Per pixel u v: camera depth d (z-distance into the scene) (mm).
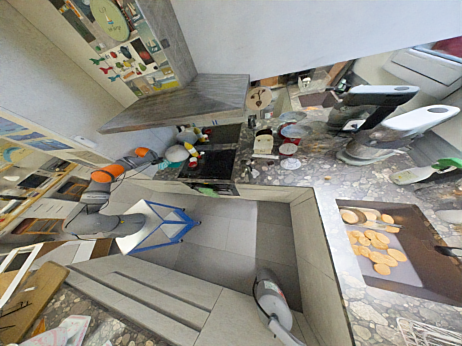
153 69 519
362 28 474
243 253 1386
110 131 709
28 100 598
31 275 955
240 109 450
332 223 691
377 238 737
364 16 448
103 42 456
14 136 781
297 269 1198
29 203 1904
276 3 449
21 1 535
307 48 547
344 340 525
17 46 566
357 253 728
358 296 515
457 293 510
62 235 2223
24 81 586
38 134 705
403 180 692
